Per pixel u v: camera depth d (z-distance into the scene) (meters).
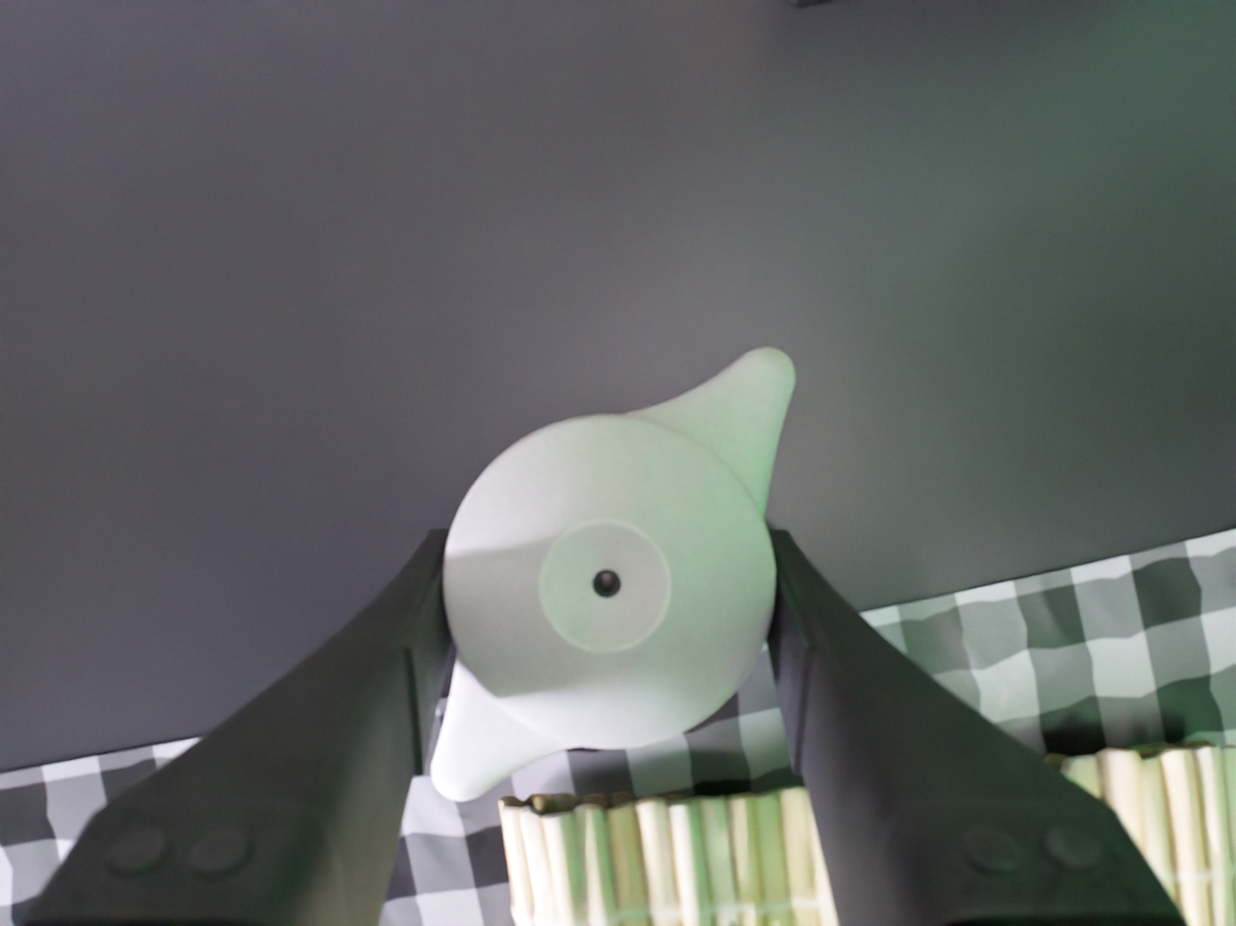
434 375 0.164
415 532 0.164
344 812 0.088
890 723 0.095
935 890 0.075
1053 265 0.162
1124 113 0.162
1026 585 0.162
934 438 0.163
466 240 0.164
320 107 0.164
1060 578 0.161
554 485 0.126
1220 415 0.162
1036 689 0.162
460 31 0.164
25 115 0.165
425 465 0.164
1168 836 0.151
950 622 0.162
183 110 0.164
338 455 0.164
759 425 0.137
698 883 0.150
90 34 0.165
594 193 0.163
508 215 0.164
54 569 0.165
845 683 0.104
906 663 0.108
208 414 0.165
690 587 0.123
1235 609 0.161
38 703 0.165
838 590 0.163
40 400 0.165
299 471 0.164
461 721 0.137
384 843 0.103
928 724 0.095
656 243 0.163
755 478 0.135
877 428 0.163
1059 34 0.162
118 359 0.165
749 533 0.128
